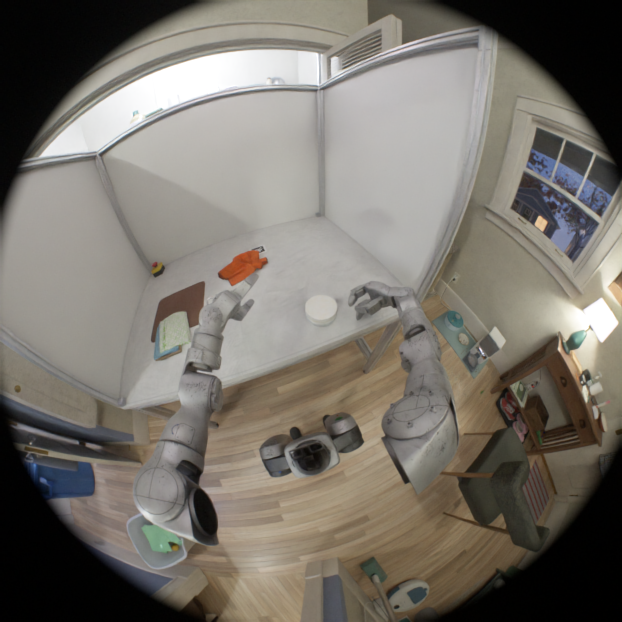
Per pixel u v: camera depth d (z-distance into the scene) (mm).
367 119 390
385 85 219
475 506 237
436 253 431
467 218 1051
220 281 704
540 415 482
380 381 1184
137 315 594
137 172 380
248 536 423
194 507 61
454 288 1487
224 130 479
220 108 368
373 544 385
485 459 391
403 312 364
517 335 856
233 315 332
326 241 874
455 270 1406
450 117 166
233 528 449
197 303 621
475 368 1121
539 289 589
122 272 525
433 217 411
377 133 403
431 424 101
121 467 458
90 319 285
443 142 238
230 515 523
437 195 359
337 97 407
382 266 738
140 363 440
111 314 418
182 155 472
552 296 479
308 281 680
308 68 507
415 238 516
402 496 622
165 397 381
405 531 415
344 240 880
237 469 778
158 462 85
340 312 582
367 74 217
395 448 105
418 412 119
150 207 565
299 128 612
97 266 338
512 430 411
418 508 527
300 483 749
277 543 412
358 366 1269
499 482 183
